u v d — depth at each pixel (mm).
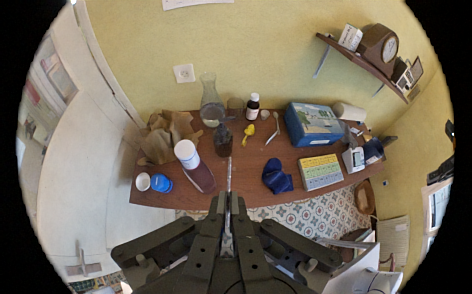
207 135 519
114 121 431
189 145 226
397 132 712
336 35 261
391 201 702
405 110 521
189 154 217
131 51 278
